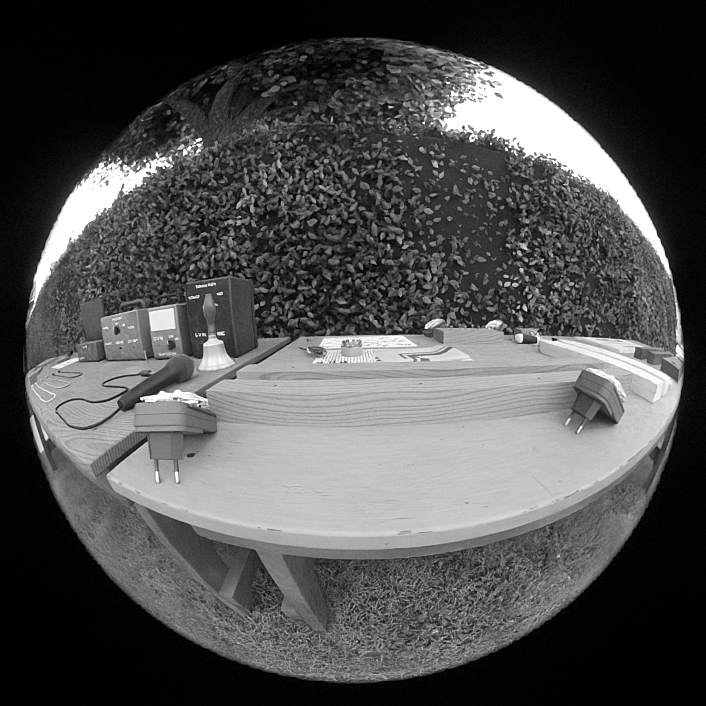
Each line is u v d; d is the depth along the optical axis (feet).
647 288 2.266
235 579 1.213
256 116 4.048
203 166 2.331
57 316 2.883
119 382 1.147
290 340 2.789
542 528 2.016
